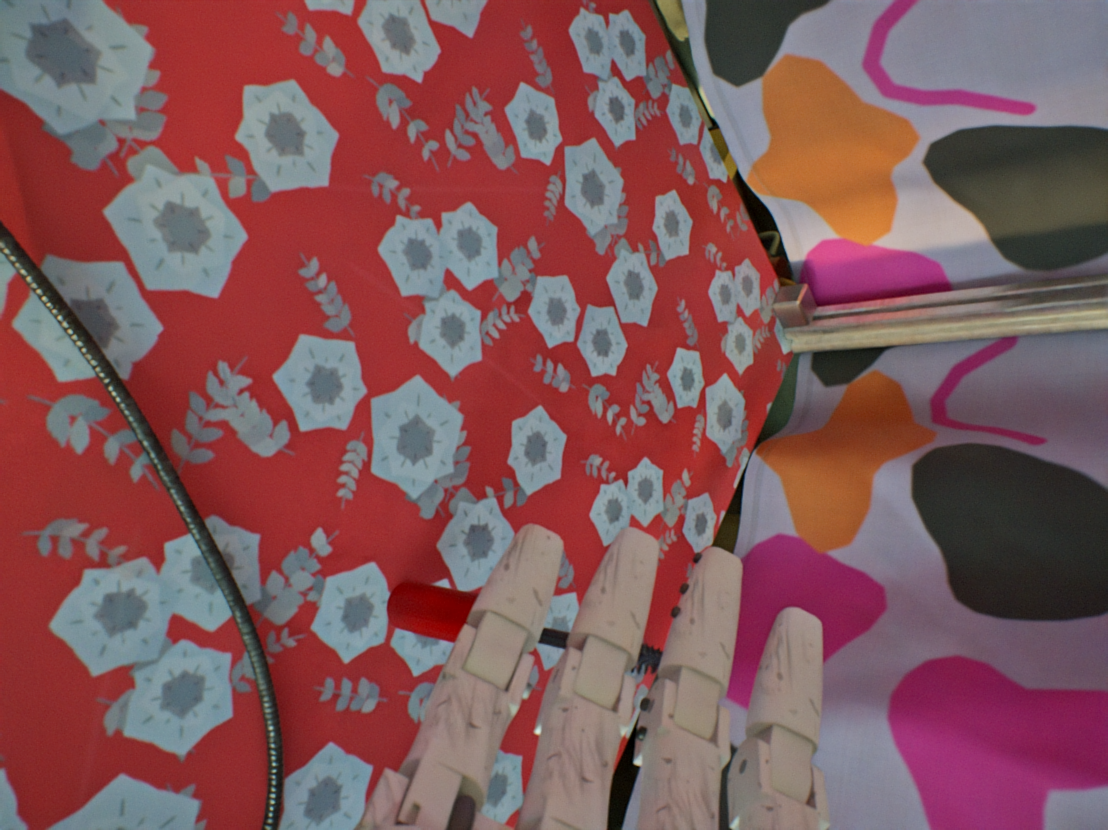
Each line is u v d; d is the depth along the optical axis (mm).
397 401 283
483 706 133
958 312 427
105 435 214
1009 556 365
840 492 422
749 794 147
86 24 211
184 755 228
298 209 256
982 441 395
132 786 218
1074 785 281
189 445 230
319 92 261
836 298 495
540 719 148
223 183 238
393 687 281
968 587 366
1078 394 404
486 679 142
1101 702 296
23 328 200
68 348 208
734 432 452
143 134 221
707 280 432
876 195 447
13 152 199
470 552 307
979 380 438
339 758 265
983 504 377
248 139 244
